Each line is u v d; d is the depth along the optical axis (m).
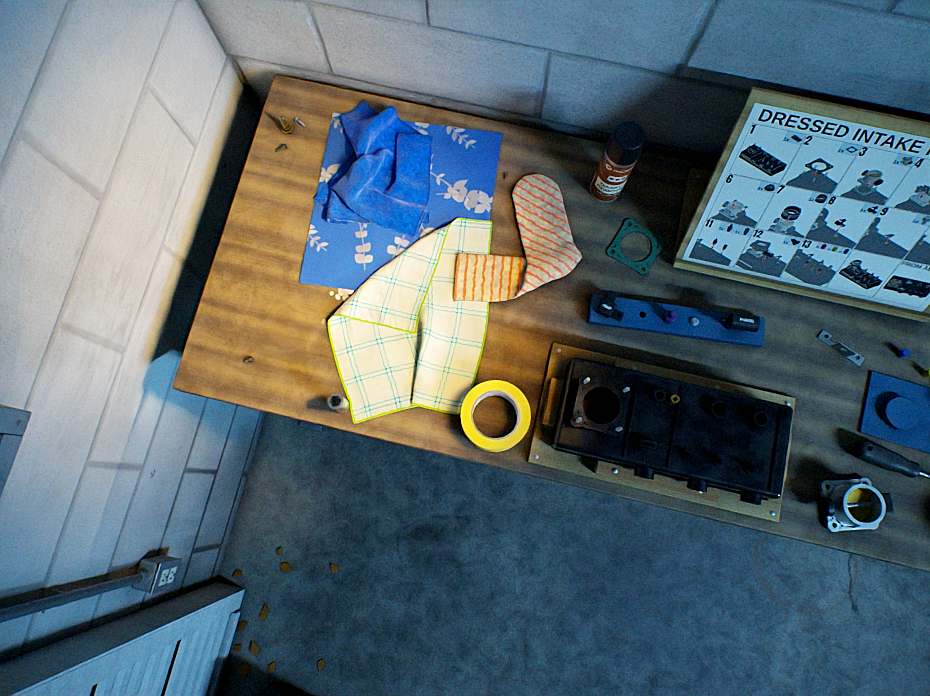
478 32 1.075
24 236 0.890
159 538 1.502
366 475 2.004
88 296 1.052
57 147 0.912
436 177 1.249
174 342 1.364
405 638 1.909
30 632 1.106
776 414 1.070
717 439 1.063
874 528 1.101
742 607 1.915
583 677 1.882
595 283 1.204
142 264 1.182
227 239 1.230
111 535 1.291
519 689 1.877
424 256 1.213
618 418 1.042
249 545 1.967
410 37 1.129
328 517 1.981
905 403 1.137
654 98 1.132
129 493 1.323
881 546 1.105
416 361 1.175
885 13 0.858
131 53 1.021
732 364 1.171
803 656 1.886
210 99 1.284
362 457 2.016
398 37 1.137
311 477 2.005
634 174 1.247
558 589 1.931
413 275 1.207
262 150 1.266
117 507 1.289
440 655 1.898
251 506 1.990
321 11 1.118
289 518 1.981
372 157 1.212
